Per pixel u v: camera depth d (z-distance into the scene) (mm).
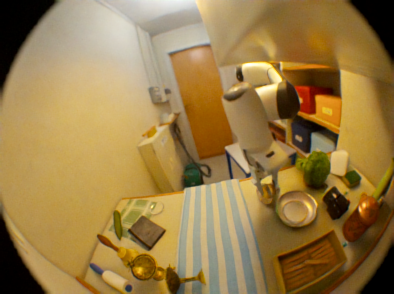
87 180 429
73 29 202
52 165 253
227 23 81
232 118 254
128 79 899
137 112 1017
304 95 689
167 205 515
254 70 379
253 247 278
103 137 590
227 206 439
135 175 837
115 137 698
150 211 491
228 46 110
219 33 118
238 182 532
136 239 360
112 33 585
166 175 1062
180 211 472
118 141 723
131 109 926
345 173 306
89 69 451
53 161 260
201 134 2427
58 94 274
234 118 249
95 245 334
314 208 288
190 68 1874
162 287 210
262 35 69
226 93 253
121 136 761
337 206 215
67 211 272
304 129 805
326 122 545
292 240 250
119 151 717
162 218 455
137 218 471
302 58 148
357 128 279
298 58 153
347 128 348
